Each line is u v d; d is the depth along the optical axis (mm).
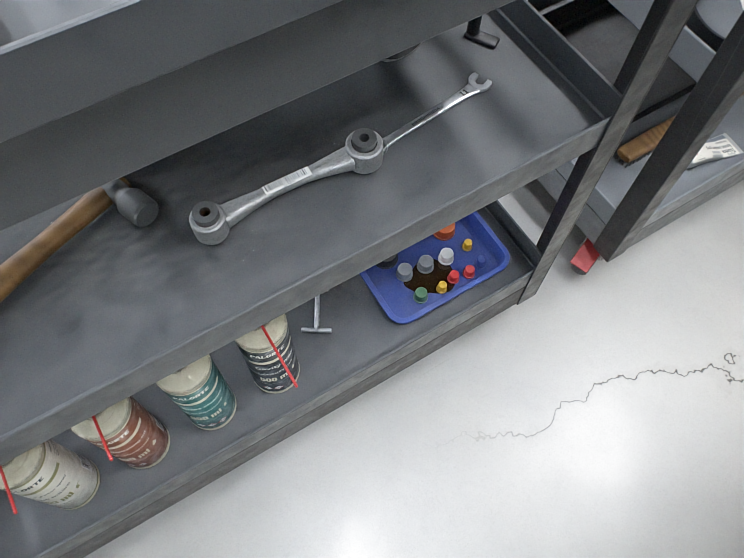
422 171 673
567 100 717
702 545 1015
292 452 1076
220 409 840
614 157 1103
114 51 288
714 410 1111
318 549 1010
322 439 1086
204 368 744
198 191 661
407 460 1071
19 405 561
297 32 367
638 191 937
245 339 755
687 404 1116
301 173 638
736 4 814
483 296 985
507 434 1091
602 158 723
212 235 608
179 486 859
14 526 835
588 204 1065
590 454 1077
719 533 1023
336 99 716
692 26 787
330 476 1059
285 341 787
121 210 624
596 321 1184
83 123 338
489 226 1040
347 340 952
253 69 372
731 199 1305
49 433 542
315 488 1050
